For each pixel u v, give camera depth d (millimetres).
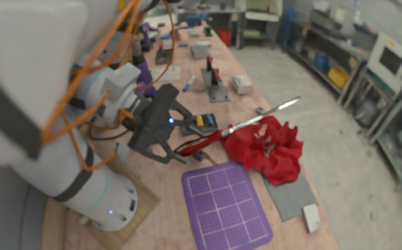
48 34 62
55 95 84
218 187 382
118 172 386
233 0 2981
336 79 2093
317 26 2147
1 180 113
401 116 1133
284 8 3177
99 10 108
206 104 604
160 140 311
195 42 1104
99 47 109
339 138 1596
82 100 231
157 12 6826
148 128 236
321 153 1463
